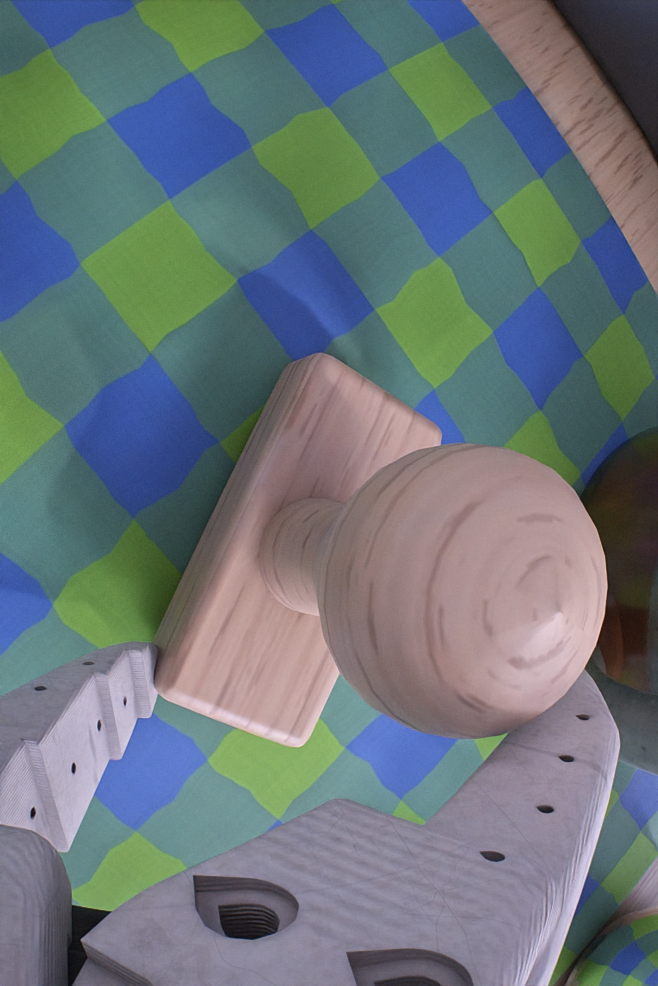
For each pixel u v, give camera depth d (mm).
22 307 110
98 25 113
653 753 90
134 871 118
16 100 107
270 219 130
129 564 119
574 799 61
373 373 139
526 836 56
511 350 155
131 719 99
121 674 97
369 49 139
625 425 171
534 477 69
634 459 151
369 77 139
